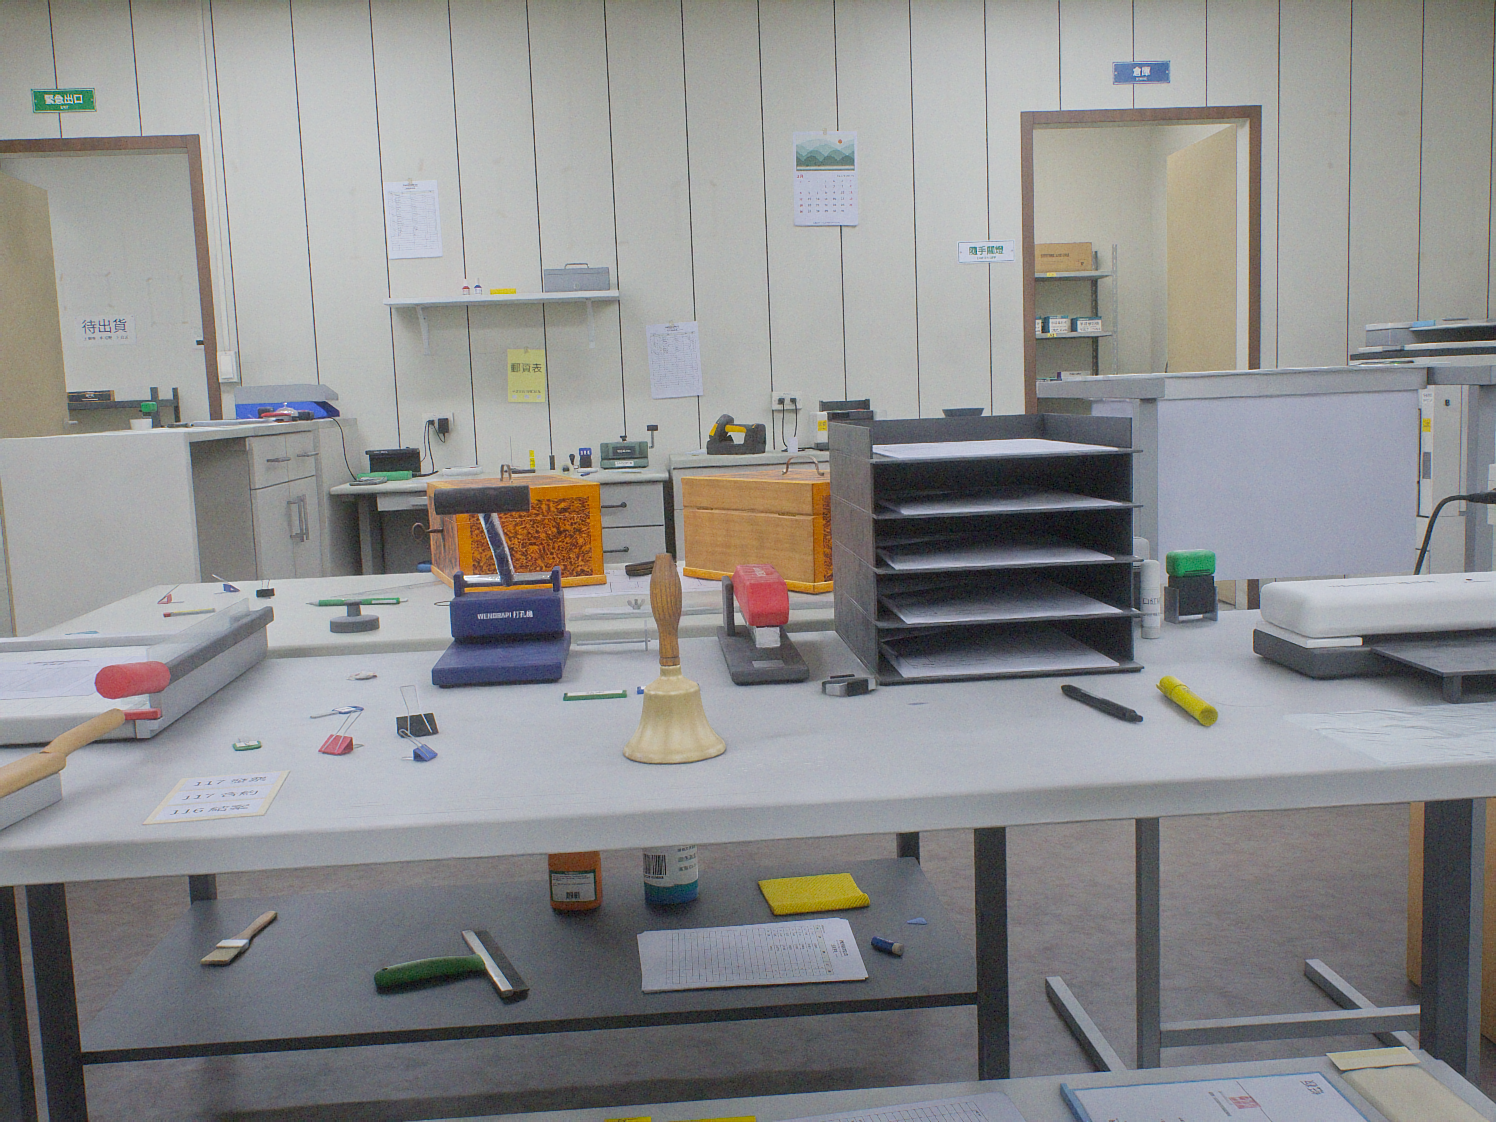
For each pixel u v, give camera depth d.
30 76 5.558
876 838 3.294
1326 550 2.014
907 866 2.370
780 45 5.738
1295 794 1.029
